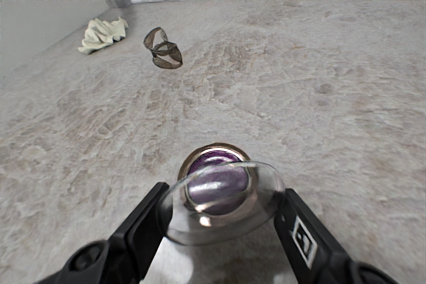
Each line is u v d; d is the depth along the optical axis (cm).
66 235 12.3
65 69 28.7
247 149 13.9
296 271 6.1
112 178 14.5
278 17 26.4
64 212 13.4
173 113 17.9
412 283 8.1
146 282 9.9
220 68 21.2
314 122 14.3
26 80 28.8
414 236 9.1
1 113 23.9
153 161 14.8
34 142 19.0
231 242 10.4
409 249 8.8
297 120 14.7
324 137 13.3
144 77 23.0
